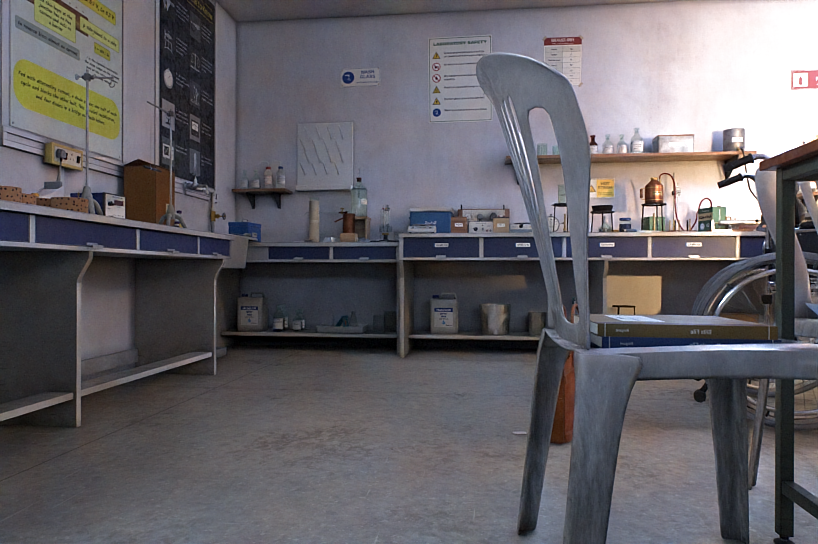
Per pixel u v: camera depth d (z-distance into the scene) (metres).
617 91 4.229
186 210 3.795
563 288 4.274
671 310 4.187
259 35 4.539
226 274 4.306
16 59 2.397
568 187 0.841
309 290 4.494
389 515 1.329
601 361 0.800
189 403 2.461
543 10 4.289
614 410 0.778
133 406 2.403
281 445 1.866
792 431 1.177
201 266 3.155
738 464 1.191
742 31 4.130
